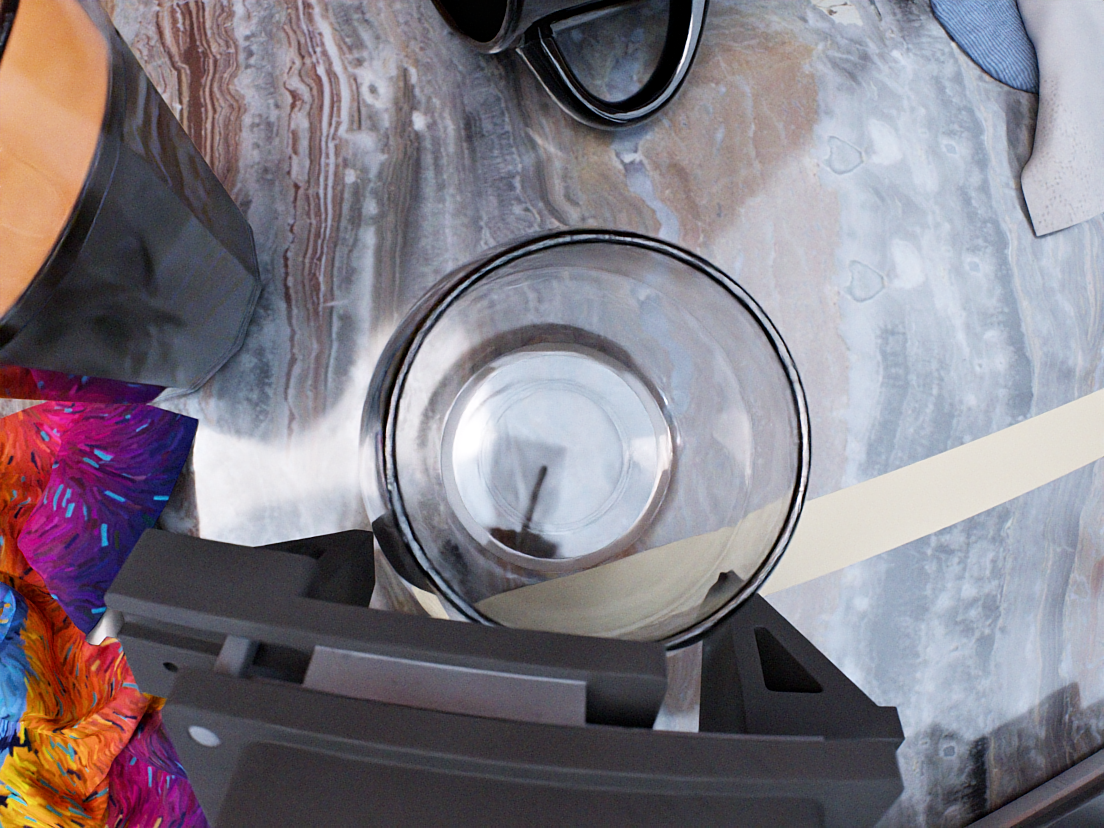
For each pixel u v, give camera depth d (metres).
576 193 0.227
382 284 0.221
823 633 0.221
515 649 0.113
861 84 0.236
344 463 0.217
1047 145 0.226
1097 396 0.232
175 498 0.213
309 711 0.099
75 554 0.182
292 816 0.089
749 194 0.230
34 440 0.209
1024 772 0.221
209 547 0.122
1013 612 0.225
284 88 0.225
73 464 0.197
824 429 0.225
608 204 0.227
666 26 0.233
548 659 0.112
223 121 0.223
